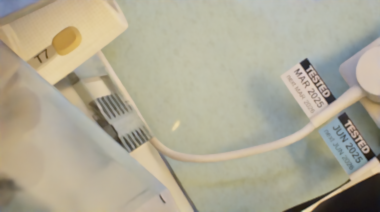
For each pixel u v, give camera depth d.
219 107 0.882
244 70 0.883
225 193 0.862
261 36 0.886
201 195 0.868
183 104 0.892
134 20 0.925
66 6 0.568
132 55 0.917
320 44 0.869
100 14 0.568
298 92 0.819
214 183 0.867
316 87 0.815
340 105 0.803
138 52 0.916
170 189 0.827
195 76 0.895
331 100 0.809
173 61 0.904
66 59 0.578
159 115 0.896
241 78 0.882
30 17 0.574
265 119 0.867
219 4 0.904
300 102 0.816
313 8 0.878
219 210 0.861
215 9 0.904
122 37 0.924
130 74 0.913
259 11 0.892
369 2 0.865
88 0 0.567
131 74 0.913
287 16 0.883
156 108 0.899
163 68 0.905
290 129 0.859
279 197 0.848
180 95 0.895
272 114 0.867
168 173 0.863
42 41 0.570
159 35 0.914
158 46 0.912
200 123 0.883
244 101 0.877
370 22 0.860
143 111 0.901
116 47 0.924
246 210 0.854
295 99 0.864
